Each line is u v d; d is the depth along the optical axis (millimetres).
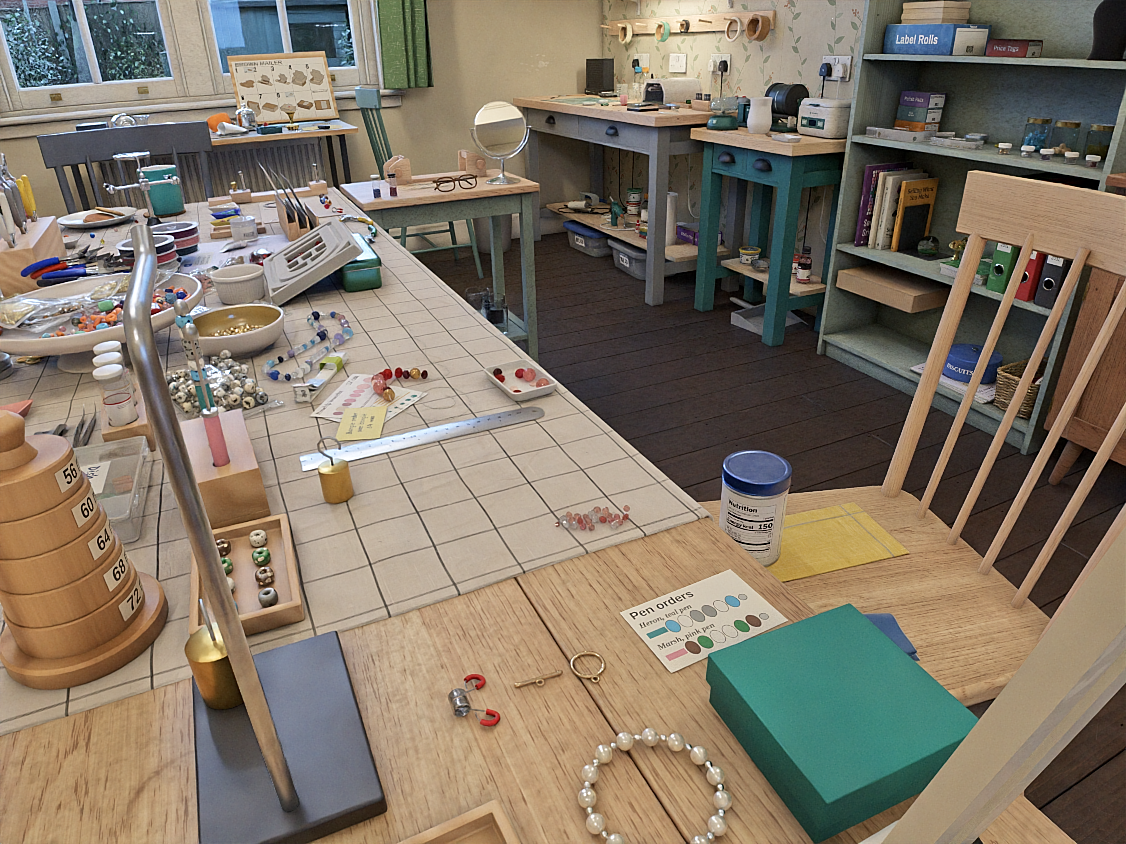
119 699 385
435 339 851
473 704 381
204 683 356
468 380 746
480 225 4029
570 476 577
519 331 2310
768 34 2960
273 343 854
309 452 621
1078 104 1924
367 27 3666
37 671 383
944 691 338
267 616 425
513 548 497
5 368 778
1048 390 1933
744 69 3140
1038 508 1795
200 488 503
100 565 395
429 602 450
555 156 4318
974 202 906
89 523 389
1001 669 763
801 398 2381
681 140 2998
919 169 2390
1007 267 1961
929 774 317
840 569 920
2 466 360
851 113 2314
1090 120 1906
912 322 2609
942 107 2274
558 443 625
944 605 855
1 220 1005
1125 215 744
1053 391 1947
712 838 307
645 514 529
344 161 3281
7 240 1028
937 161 2367
